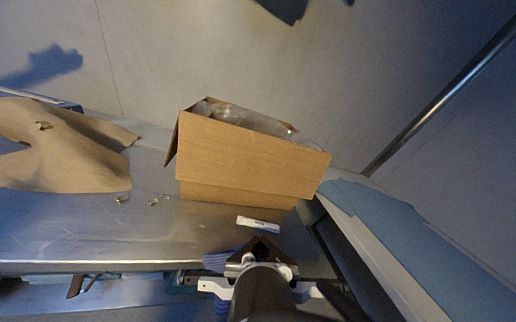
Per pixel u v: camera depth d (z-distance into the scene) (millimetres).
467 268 445
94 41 441
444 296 318
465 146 625
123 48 461
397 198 833
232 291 115
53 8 387
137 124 492
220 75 545
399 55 578
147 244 219
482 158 577
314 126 742
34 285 466
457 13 509
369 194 723
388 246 410
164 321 614
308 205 1163
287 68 559
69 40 431
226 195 326
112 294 512
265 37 491
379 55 569
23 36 412
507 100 542
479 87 614
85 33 427
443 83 679
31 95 361
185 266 228
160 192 311
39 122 232
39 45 429
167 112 605
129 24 428
